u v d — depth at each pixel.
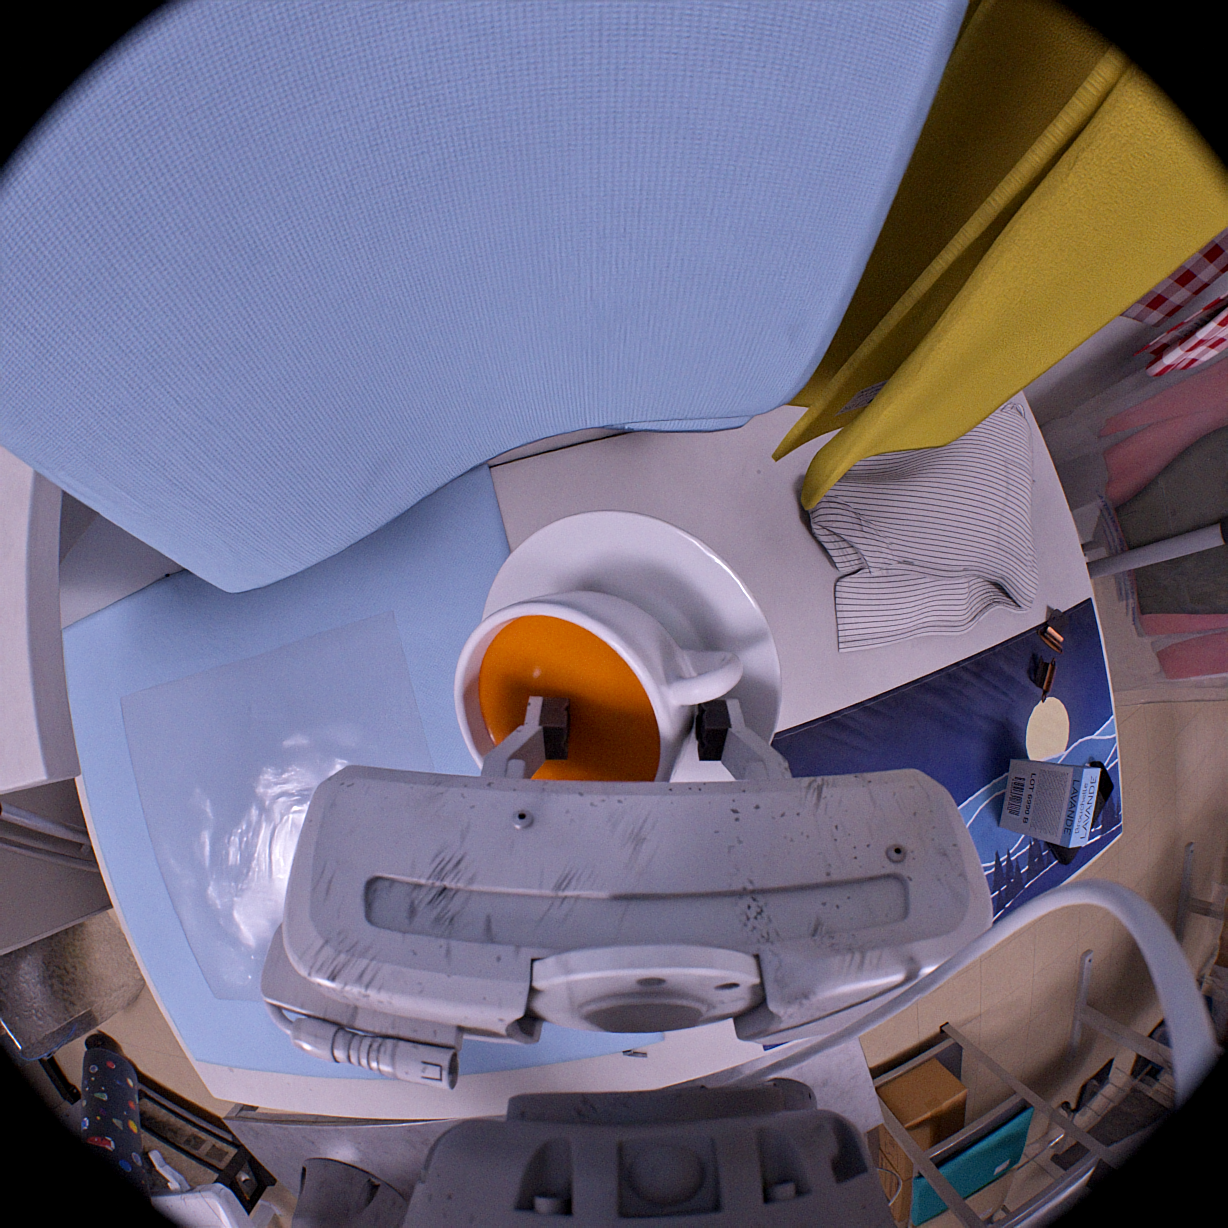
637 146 0.073
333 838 0.129
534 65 0.054
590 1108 0.070
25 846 0.567
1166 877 1.470
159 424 0.084
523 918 0.118
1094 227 0.108
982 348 0.205
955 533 0.527
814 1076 0.644
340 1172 0.528
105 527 0.374
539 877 0.126
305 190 0.063
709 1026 0.521
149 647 0.536
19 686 0.118
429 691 0.555
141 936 0.475
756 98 0.062
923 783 0.148
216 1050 0.457
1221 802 1.544
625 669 0.191
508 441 0.162
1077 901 0.058
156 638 0.538
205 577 0.142
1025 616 0.610
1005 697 0.592
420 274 0.094
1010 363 0.244
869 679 0.585
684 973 0.095
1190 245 0.100
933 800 0.142
